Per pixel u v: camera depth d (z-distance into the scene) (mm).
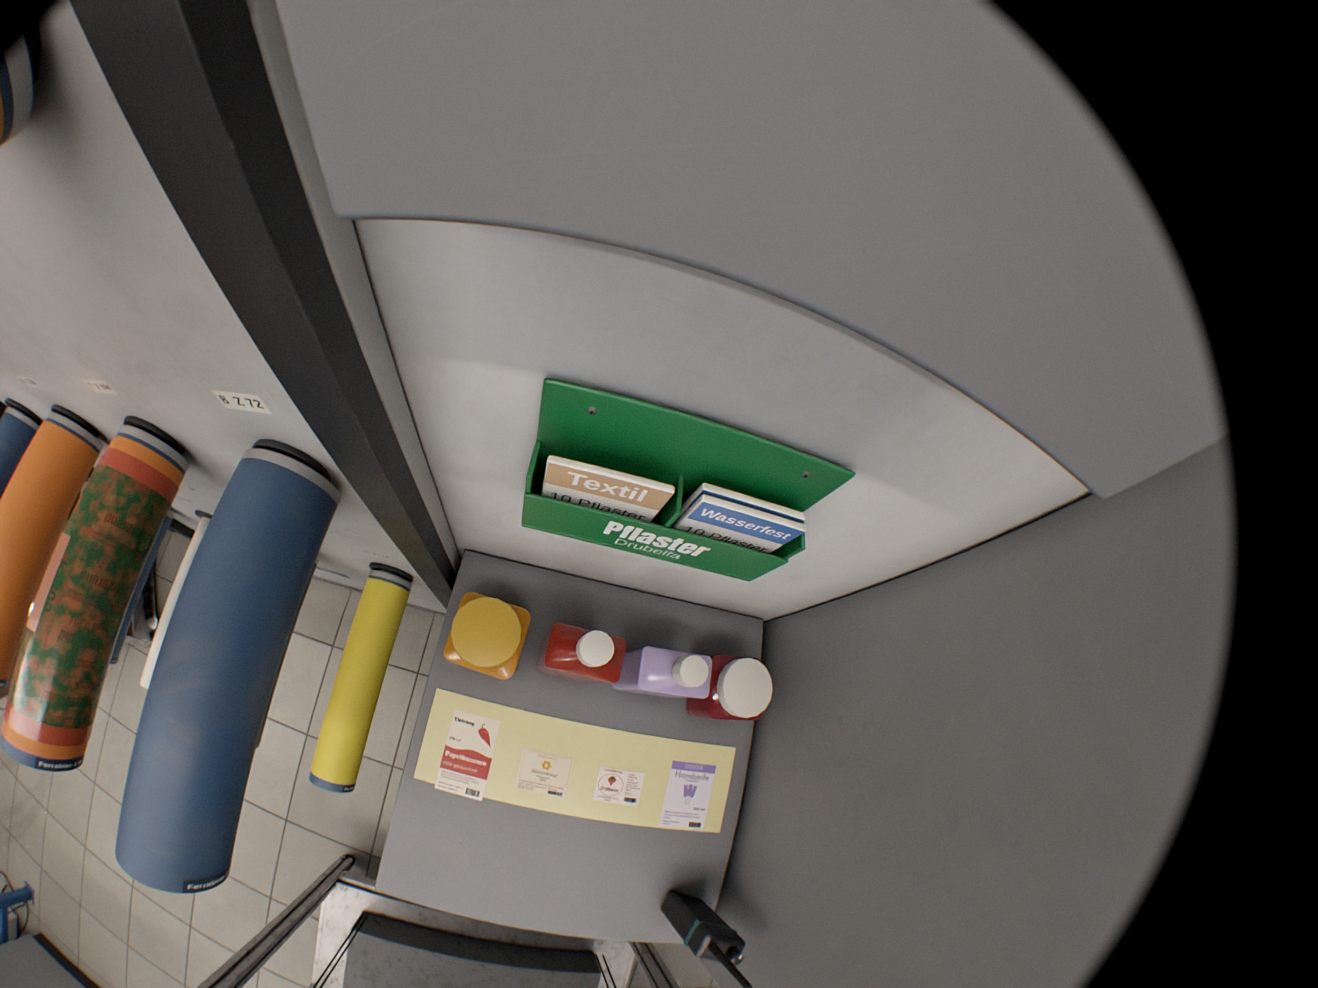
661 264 130
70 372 231
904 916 157
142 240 112
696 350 164
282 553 278
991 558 191
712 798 421
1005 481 148
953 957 104
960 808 159
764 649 500
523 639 414
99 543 264
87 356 205
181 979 678
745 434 197
